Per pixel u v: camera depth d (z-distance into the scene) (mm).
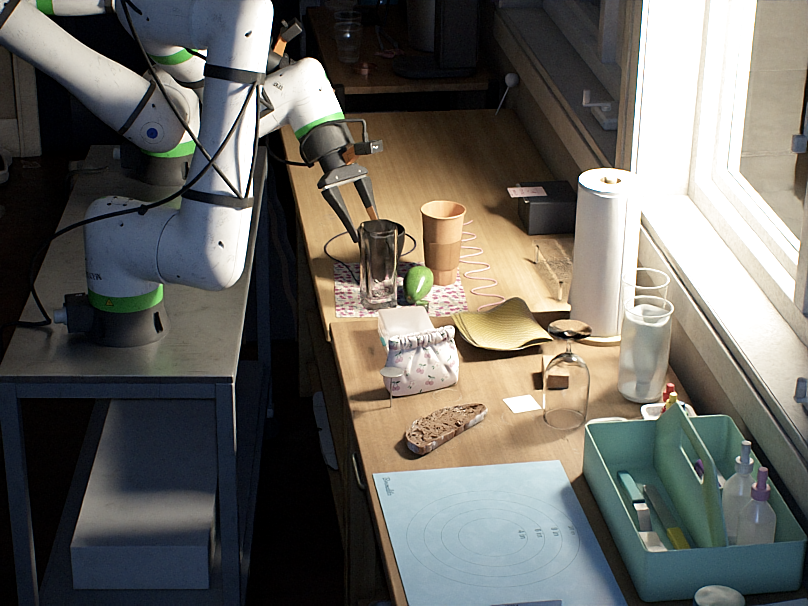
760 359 2682
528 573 2444
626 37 3242
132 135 3595
